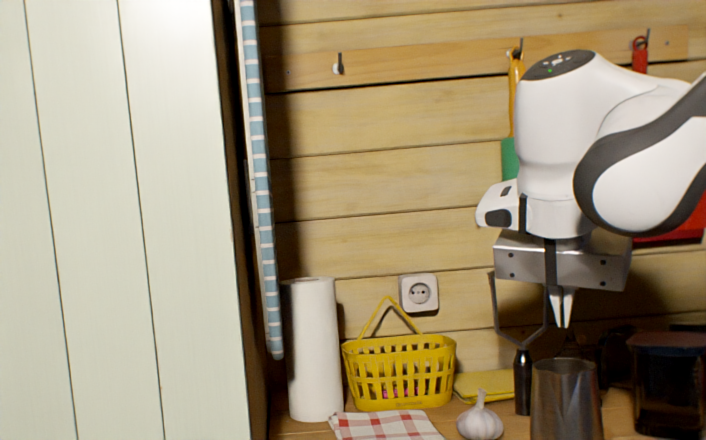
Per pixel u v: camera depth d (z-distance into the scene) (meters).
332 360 1.088
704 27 1.226
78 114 0.703
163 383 0.739
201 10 0.692
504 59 1.209
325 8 1.210
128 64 0.697
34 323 0.729
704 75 0.521
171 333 0.733
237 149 0.914
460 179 1.252
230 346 0.736
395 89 1.230
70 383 0.739
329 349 1.083
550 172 0.685
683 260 1.278
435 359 1.101
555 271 0.762
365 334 1.284
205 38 0.696
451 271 1.276
